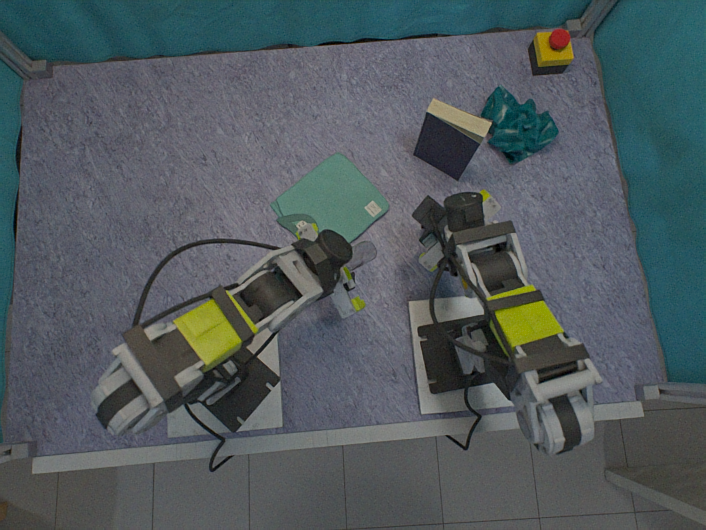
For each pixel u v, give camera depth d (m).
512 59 1.045
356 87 1.030
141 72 1.036
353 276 0.838
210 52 1.567
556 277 0.947
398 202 0.977
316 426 0.888
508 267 0.641
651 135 0.894
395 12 0.973
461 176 0.990
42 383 0.902
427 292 0.940
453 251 0.673
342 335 0.922
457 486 1.562
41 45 0.988
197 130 1.009
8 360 1.639
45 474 1.565
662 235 0.880
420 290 0.941
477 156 0.999
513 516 1.544
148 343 0.517
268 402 0.883
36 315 0.928
